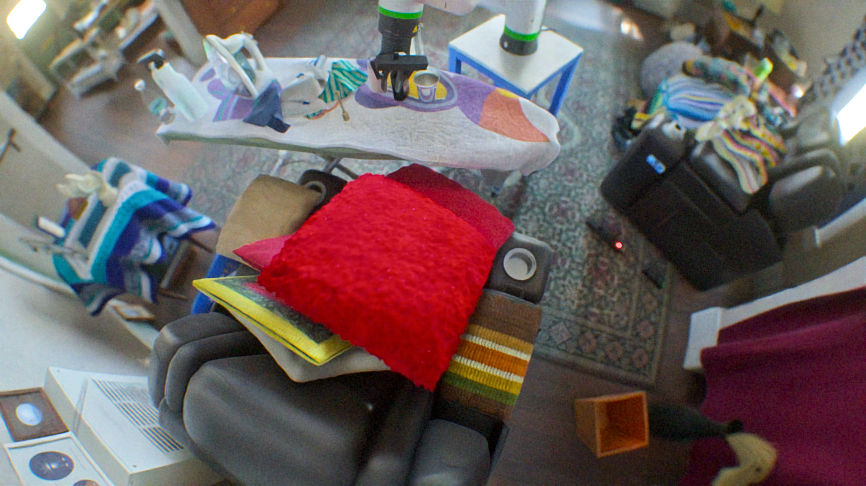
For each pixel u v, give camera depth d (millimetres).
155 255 1144
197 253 1726
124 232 1005
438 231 663
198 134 930
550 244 1686
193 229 1438
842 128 687
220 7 2026
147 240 1120
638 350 1451
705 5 2374
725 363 1033
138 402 614
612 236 1657
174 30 2084
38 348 560
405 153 856
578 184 1820
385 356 521
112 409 502
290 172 1914
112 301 1460
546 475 1260
